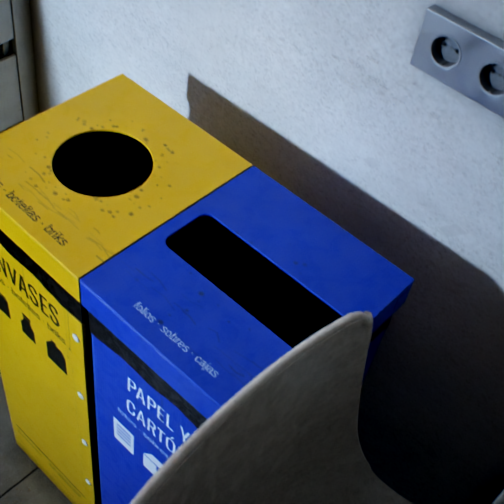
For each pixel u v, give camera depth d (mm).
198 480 683
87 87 1589
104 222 1027
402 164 1102
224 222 1052
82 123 1158
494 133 969
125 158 1353
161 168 1110
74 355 1124
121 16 1387
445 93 991
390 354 1337
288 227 1059
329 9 1053
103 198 1056
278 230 1053
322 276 1006
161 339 911
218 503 767
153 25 1337
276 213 1075
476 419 1265
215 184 1100
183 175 1105
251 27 1174
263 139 1287
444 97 995
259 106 1252
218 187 1098
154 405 1013
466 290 1138
